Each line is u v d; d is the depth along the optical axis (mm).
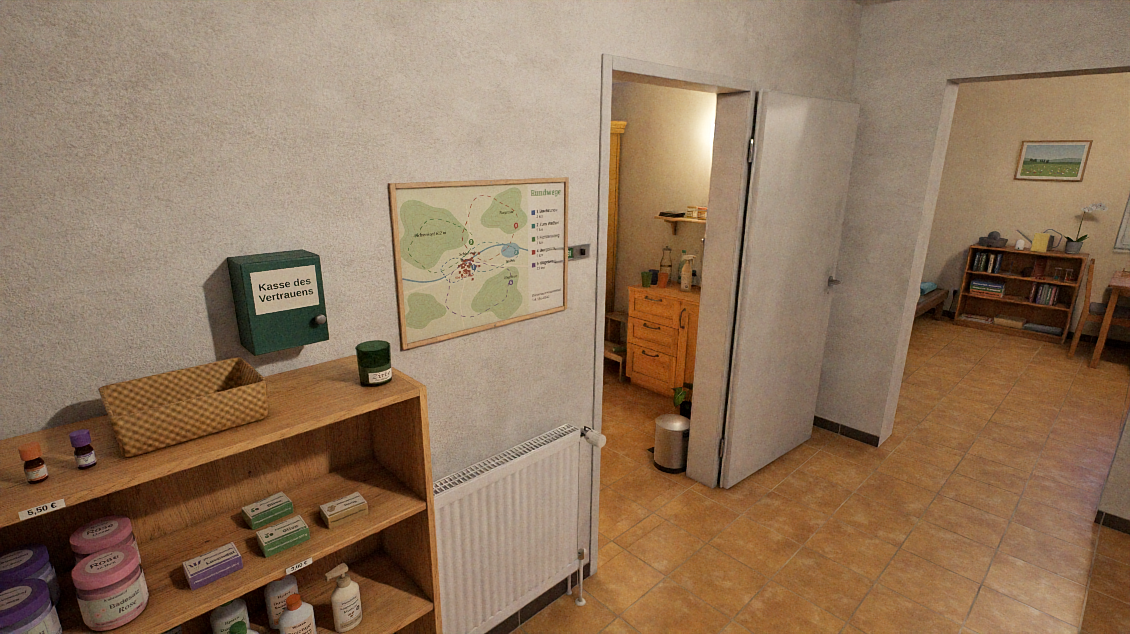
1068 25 2522
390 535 1530
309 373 1310
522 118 1663
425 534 1359
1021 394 4276
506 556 1873
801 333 3170
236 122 1164
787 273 2916
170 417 968
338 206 1345
